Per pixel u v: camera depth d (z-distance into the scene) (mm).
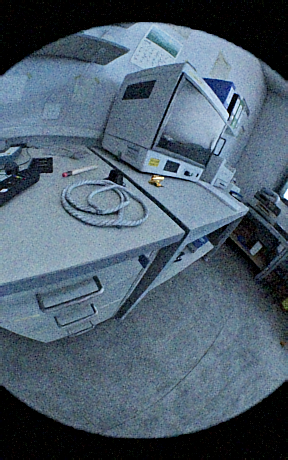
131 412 267
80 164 375
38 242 135
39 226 153
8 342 328
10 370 207
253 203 1479
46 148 438
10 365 232
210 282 1210
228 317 926
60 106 409
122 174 306
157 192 379
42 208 179
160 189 409
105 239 180
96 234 181
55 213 182
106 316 579
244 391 323
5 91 163
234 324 874
